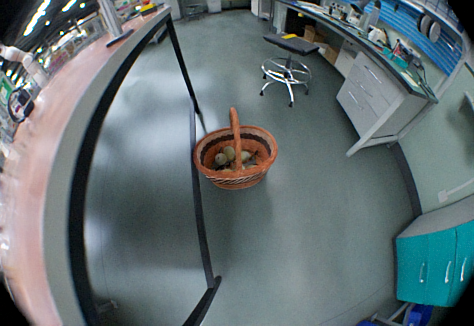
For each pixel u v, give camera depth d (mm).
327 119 1172
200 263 756
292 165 1003
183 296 652
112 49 182
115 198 944
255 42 1904
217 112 1241
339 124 1146
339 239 756
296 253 754
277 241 797
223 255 777
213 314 597
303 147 1060
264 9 2307
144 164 1062
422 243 337
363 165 965
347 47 1026
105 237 801
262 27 2320
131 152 1120
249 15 2941
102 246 765
